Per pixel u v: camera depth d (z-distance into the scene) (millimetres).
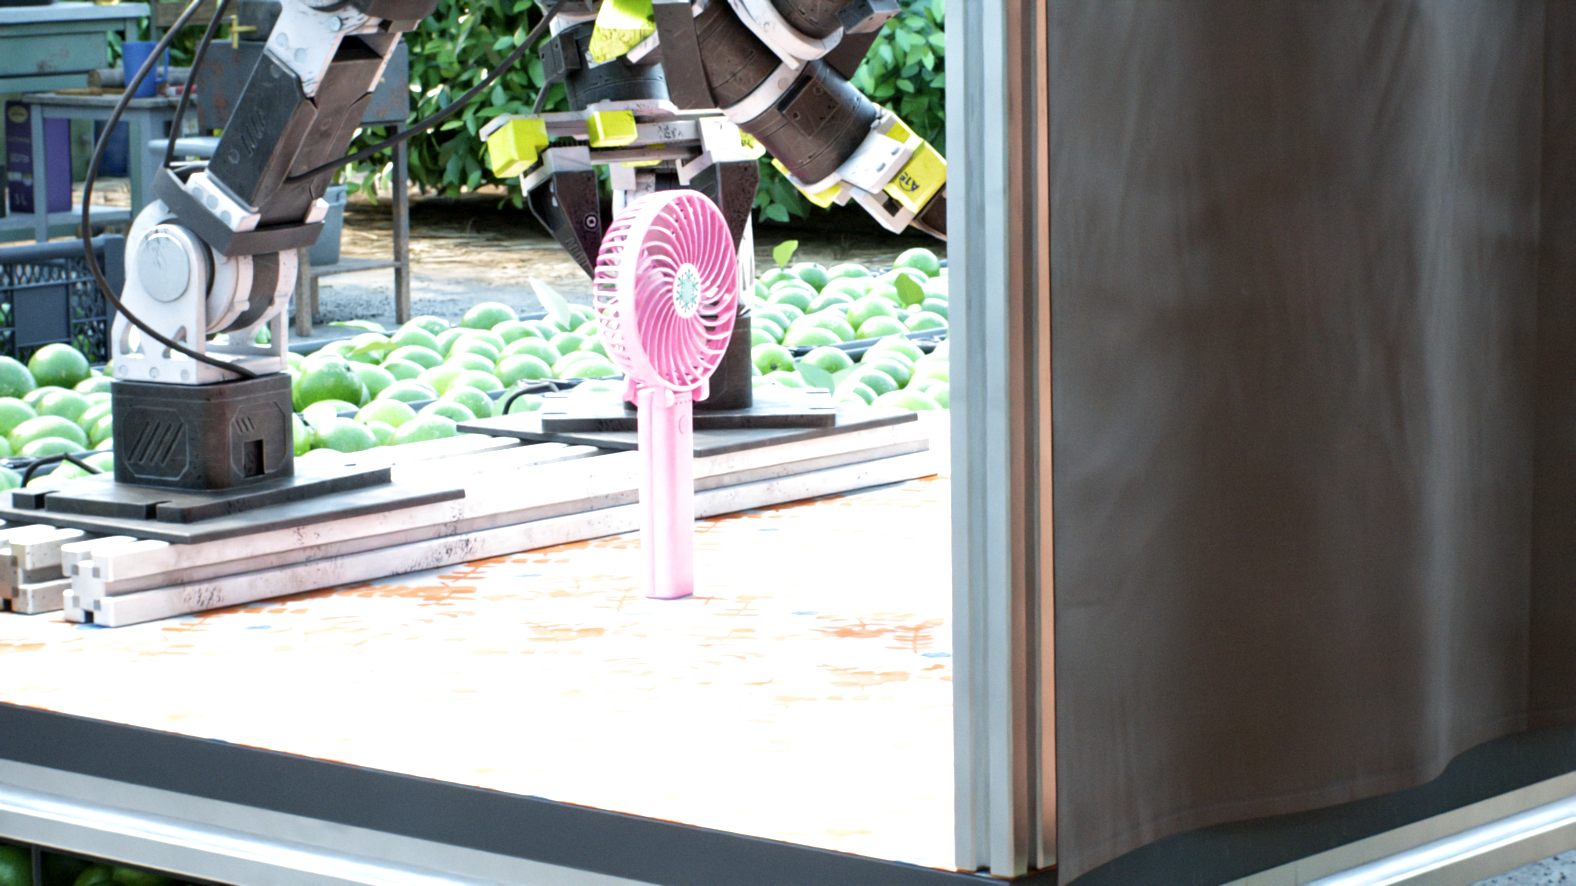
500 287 11701
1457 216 1906
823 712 2057
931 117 12088
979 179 1700
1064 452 1693
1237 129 1779
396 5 2327
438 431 4241
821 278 5726
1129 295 1735
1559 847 2054
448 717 2057
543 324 5178
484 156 12638
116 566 2301
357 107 2395
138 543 2327
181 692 2128
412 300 11409
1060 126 1676
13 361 4669
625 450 2690
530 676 2156
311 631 2289
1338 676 1839
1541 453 1977
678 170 2437
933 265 5893
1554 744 2024
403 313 10869
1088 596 1720
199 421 2405
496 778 1921
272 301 2431
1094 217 1706
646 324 2325
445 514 2482
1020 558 1708
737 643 2237
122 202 14671
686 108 2240
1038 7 1690
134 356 2428
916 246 12718
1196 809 1806
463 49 13264
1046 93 1698
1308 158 1800
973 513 1714
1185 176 1763
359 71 2373
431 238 13219
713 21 2200
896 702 2078
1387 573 1854
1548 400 1975
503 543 2519
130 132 11684
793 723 2032
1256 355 1796
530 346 4904
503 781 1915
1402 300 1845
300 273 10608
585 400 2779
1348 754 1848
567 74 2398
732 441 2646
